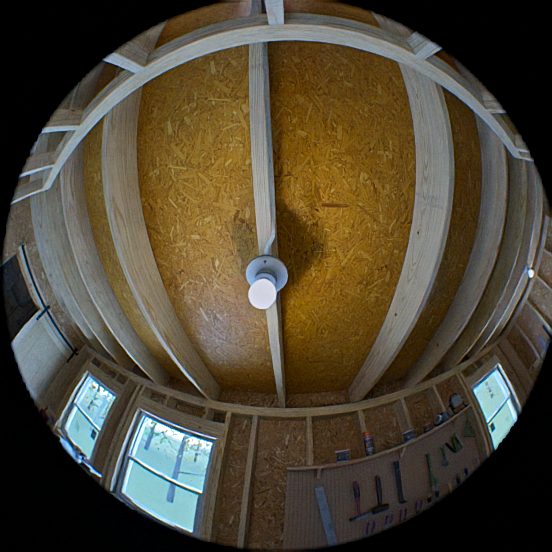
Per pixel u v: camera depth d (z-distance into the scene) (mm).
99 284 682
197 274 702
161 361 1172
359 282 686
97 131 294
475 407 417
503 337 766
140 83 147
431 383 896
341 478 443
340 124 399
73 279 688
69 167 269
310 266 661
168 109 349
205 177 509
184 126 402
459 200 446
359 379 1013
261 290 344
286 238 612
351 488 351
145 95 276
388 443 653
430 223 428
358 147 435
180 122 390
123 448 387
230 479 519
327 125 407
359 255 628
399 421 782
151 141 413
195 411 1028
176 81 275
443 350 736
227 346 933
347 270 662
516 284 442
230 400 1177
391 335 702
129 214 482
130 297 813
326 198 535
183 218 582
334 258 640
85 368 882
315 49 215
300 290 716
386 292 705
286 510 259
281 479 549
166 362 1163
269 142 337
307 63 266
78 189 405
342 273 669
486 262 435
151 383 1074
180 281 725
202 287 734
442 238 383
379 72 235
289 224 587
